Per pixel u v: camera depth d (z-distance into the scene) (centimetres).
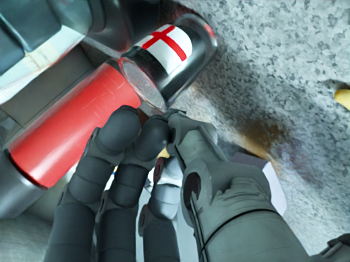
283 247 5.5
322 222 27.4
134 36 19.6
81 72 53.3
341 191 20.3
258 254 5.4
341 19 10.7
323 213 25.7
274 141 22.7
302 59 14.0
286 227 6.2
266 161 26.5
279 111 19.1
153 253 11.0
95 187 10.8
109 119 9.8
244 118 23.7
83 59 52.0
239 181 7.1
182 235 80.6
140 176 12.2
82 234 9.5
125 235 10.9
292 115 18.3
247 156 29.0
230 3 14.9
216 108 26.4
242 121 24.4
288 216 34.2
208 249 6.2
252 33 15.4
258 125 22.8
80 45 49.6
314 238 32.8
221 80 21.8
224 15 16.0
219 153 8.7
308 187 24.2
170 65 15.6
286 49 14.4
